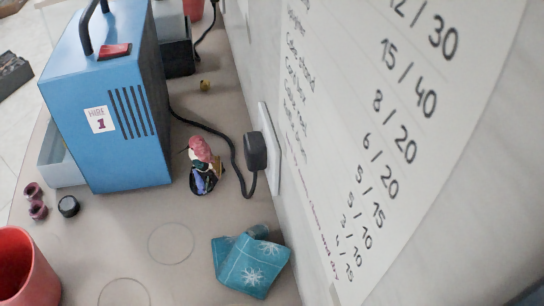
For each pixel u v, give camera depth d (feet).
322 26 0.623
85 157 1.402
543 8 0.172
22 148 5.839
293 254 1.302
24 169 1.720
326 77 0.654
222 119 2.006
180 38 2.132
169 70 2.223
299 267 1.221
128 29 1.327
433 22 0.308
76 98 1.182
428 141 0.359
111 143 1.384
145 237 1.472
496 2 0.217
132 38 1.269
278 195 1.435
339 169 0.665
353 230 0.633
